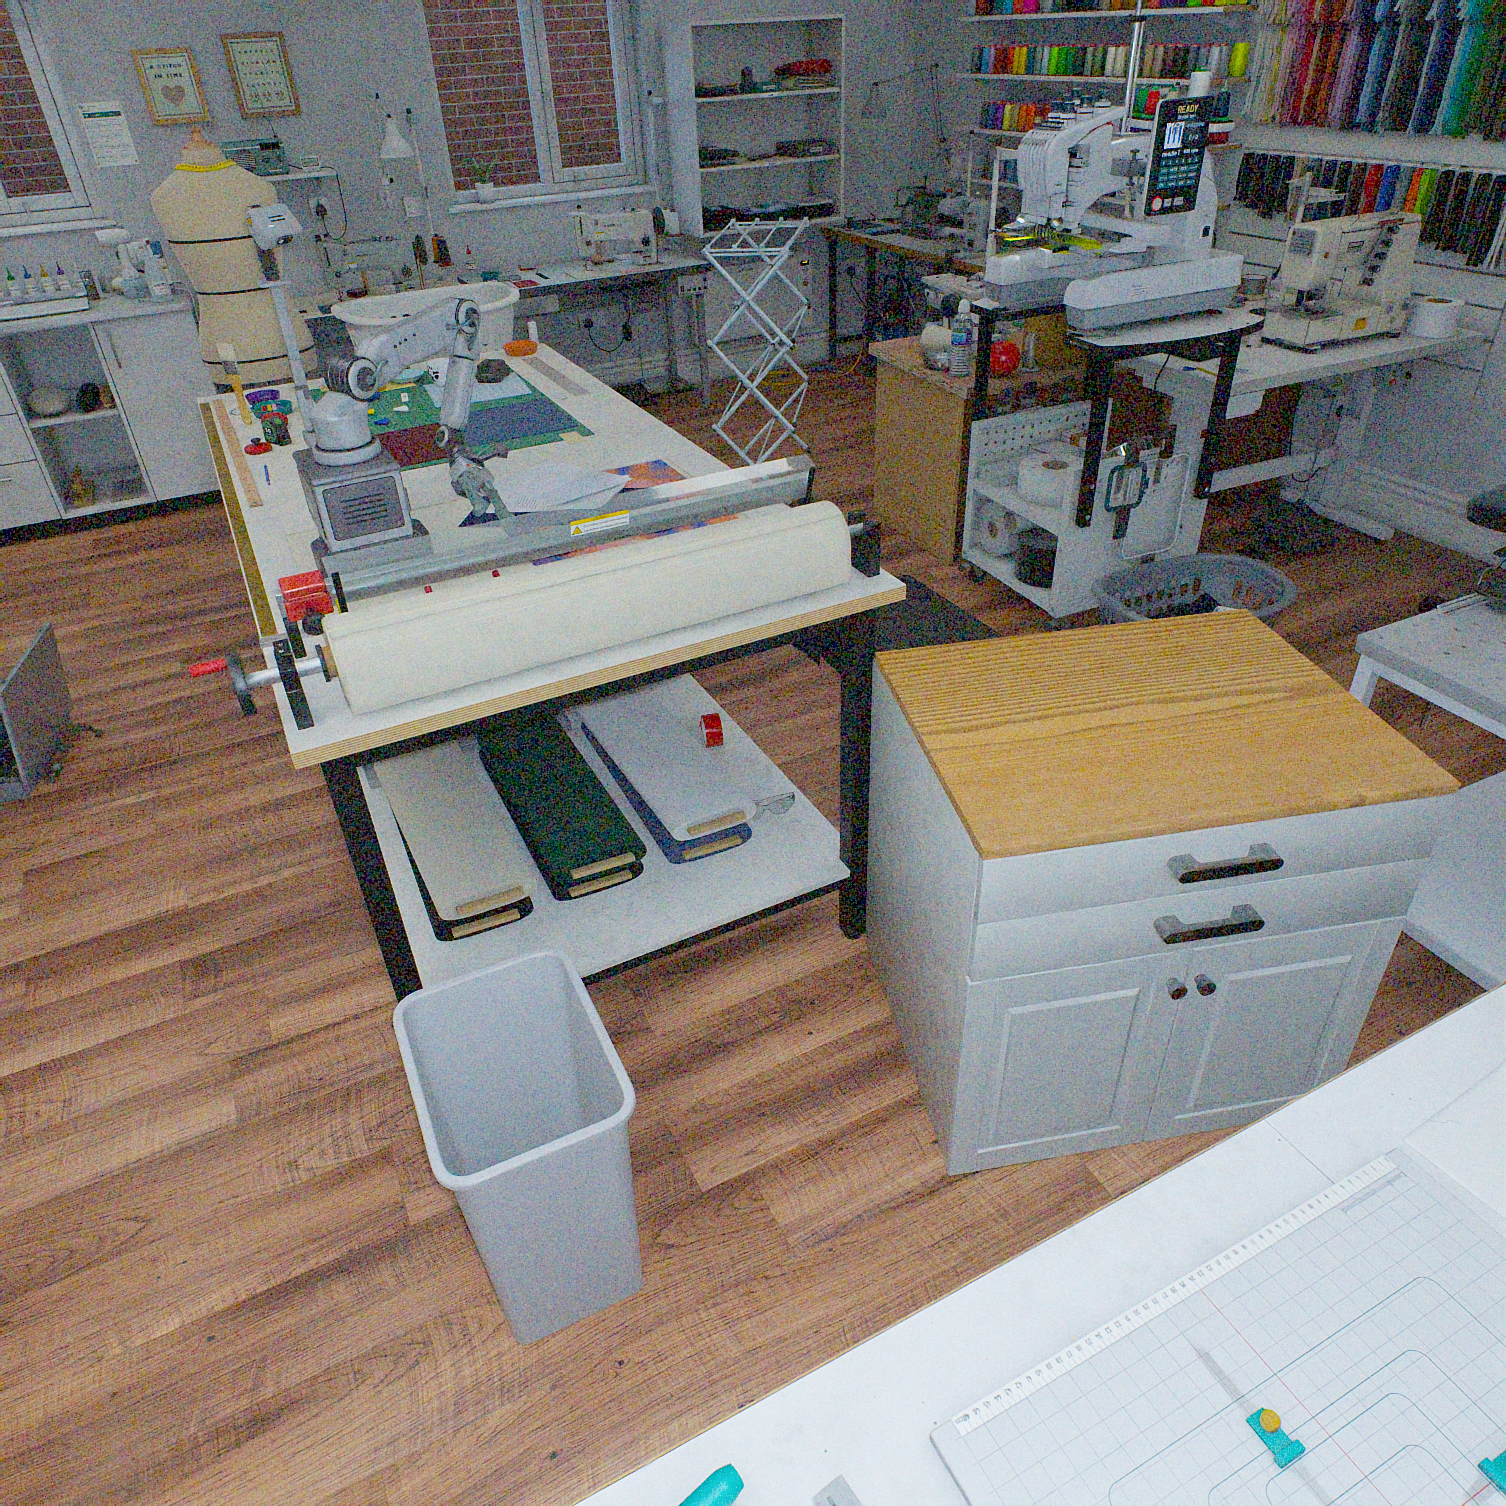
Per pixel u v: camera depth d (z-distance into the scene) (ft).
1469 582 12.778
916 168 20.859
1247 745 5.753
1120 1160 6.614
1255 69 13.934
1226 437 15.077
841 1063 7.314
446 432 7.333
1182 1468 2.565
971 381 12.417
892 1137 6.817
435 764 8.511
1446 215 12.476
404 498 6.760
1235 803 5.344
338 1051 7.585
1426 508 13.676
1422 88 12.209
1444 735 10.203
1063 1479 2.556
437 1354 5.816
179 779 10.485
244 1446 5.476
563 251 18.891
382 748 5.688
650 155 18.823
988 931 5.432
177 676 12.202
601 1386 5.644
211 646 12.776
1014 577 12.252
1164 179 9.408
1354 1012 6.307
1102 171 10.027
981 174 18.680
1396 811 5.436
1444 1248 2.984
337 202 17.001
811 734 10.673
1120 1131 6.592
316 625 5.683
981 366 11.889
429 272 18.090
